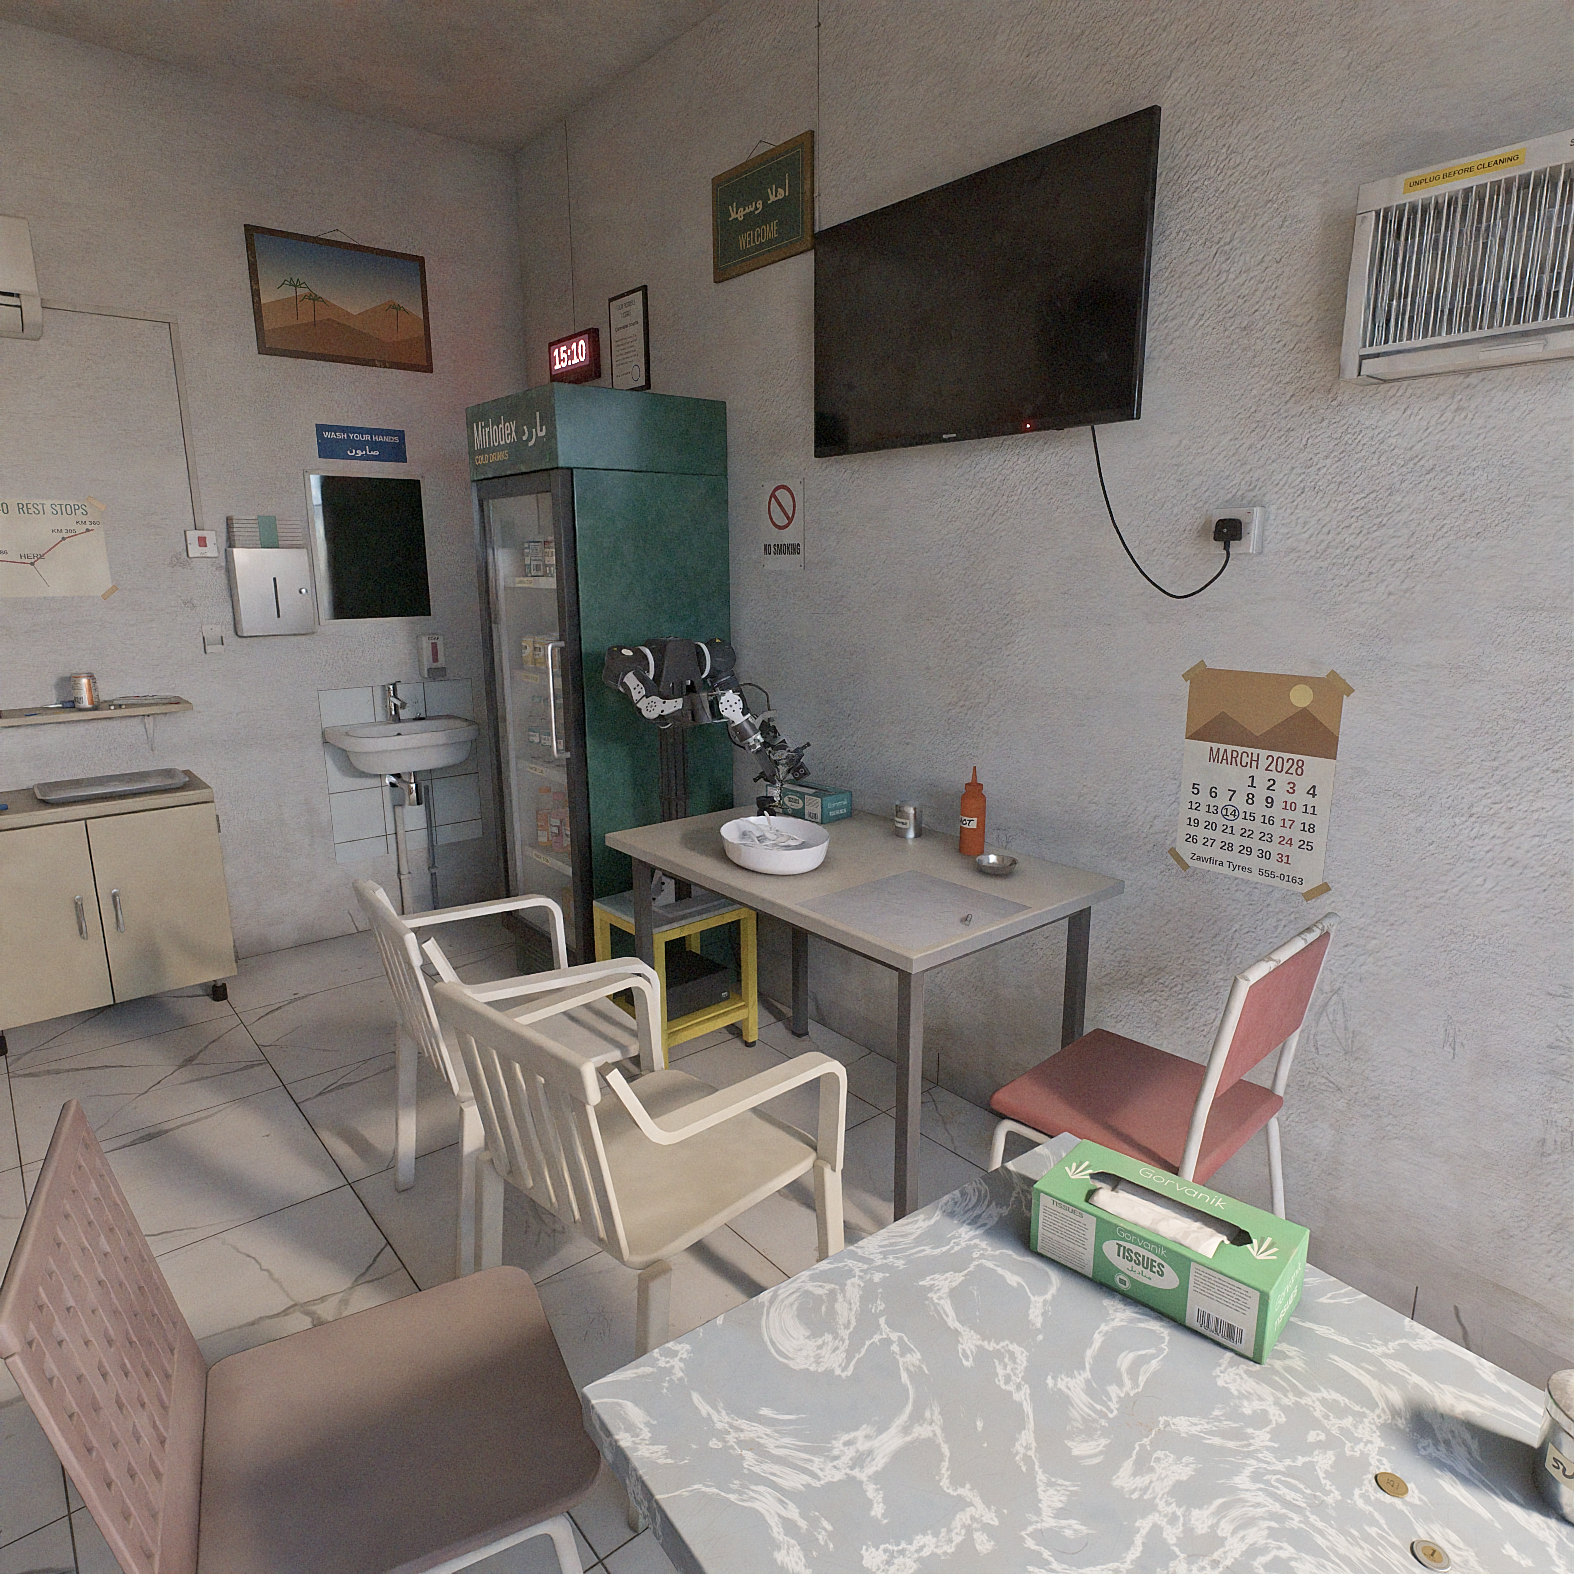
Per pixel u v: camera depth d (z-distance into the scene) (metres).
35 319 2.930
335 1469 1.127
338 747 3.834
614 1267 2.098
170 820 3.147
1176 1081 1.898
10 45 2.929
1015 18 2.158
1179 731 2.100
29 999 2.987
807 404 2.828
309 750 3.773
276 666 3.654
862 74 2.505
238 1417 1.196
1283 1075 1.839
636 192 3.313
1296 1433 0.815
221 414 3.416
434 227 3.755
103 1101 2.758
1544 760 1.619
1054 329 2.097
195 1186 2.380
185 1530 1.025
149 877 3.136
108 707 3.204
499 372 3.999
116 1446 0.951
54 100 3.010
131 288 3.203
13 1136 2.592
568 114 3.550
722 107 2.925
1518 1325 1.766
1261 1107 1.808
